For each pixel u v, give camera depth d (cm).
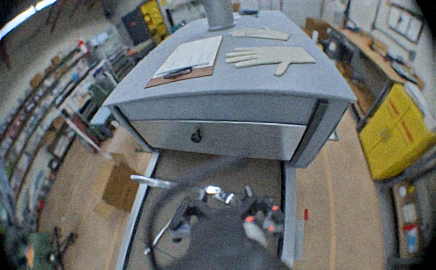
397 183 60.0
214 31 57.6
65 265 92.2
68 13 192.6
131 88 40.8
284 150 39.5
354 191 94.1
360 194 89.5
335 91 20.5
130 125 49.1
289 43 35.8
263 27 48.5
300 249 43.0
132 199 146.4
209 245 7.5
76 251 109.6
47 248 45.5
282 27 47.6
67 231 130.3
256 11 70.0
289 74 25.9
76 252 108.6
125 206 133.4
